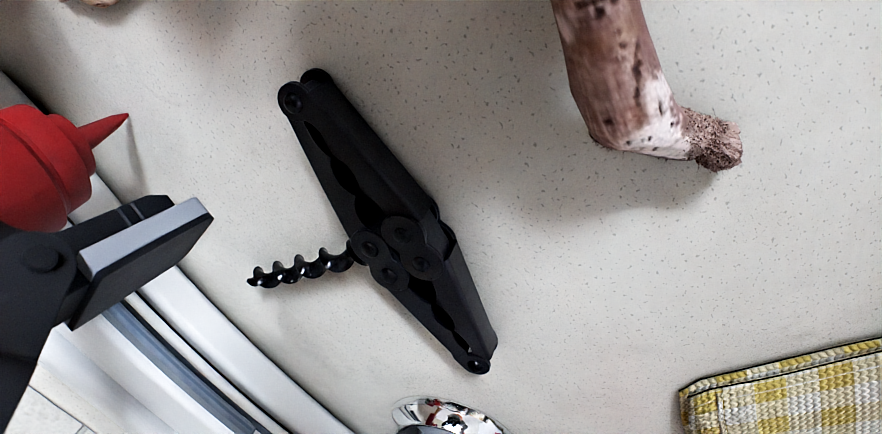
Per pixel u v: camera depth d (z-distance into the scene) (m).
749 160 0.118
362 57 0.135
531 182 0.145
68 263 0.061
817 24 0.091
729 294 0.148
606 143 0.103
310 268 0.188
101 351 0.218
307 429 0.273
